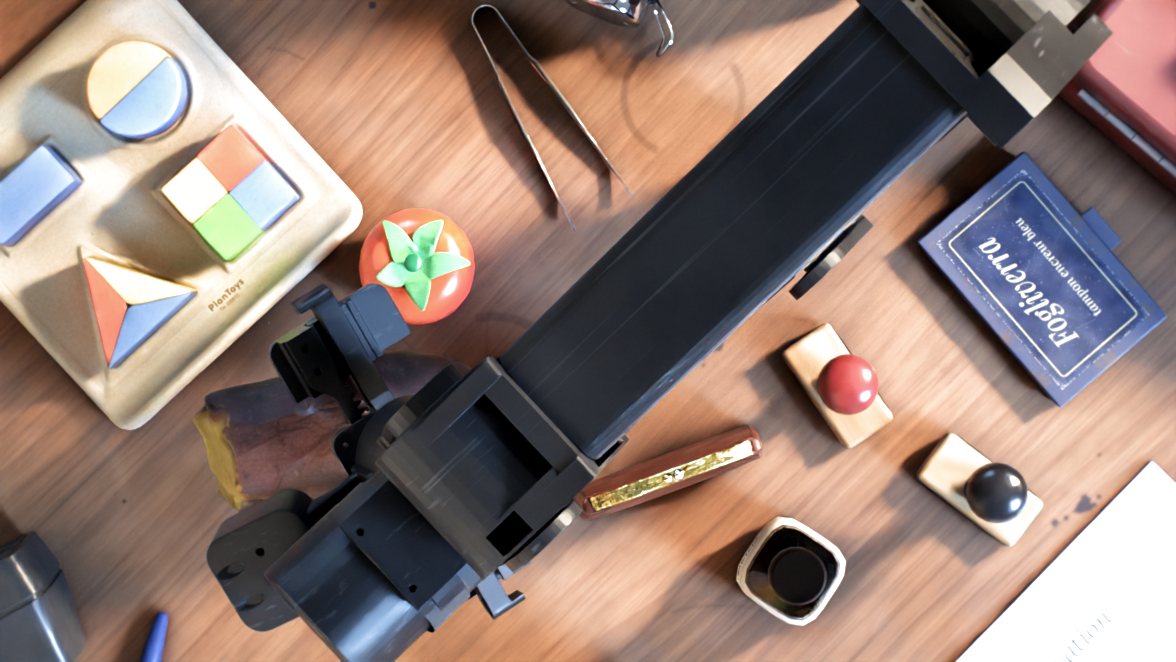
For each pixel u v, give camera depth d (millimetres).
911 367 1184
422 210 1151
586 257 1190
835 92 769
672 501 1183
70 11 1201
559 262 1190
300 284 1192
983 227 1172
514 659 1181
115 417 1179
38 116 1180
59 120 1180
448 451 822
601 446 814
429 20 1197
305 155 1185
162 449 1190
